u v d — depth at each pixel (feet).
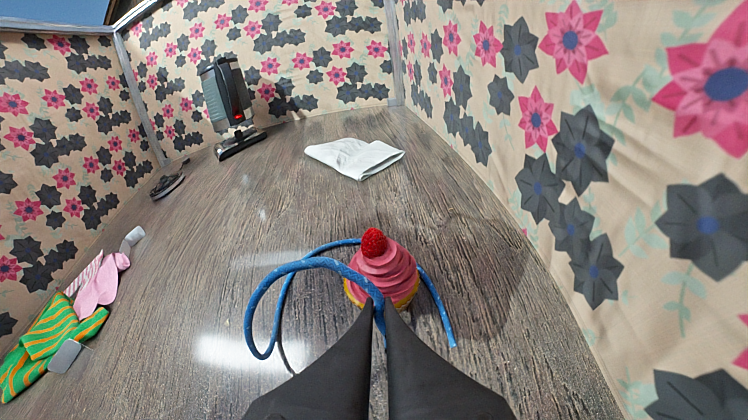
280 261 0.830
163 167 2.415
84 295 0.643
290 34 1.804
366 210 1.000
